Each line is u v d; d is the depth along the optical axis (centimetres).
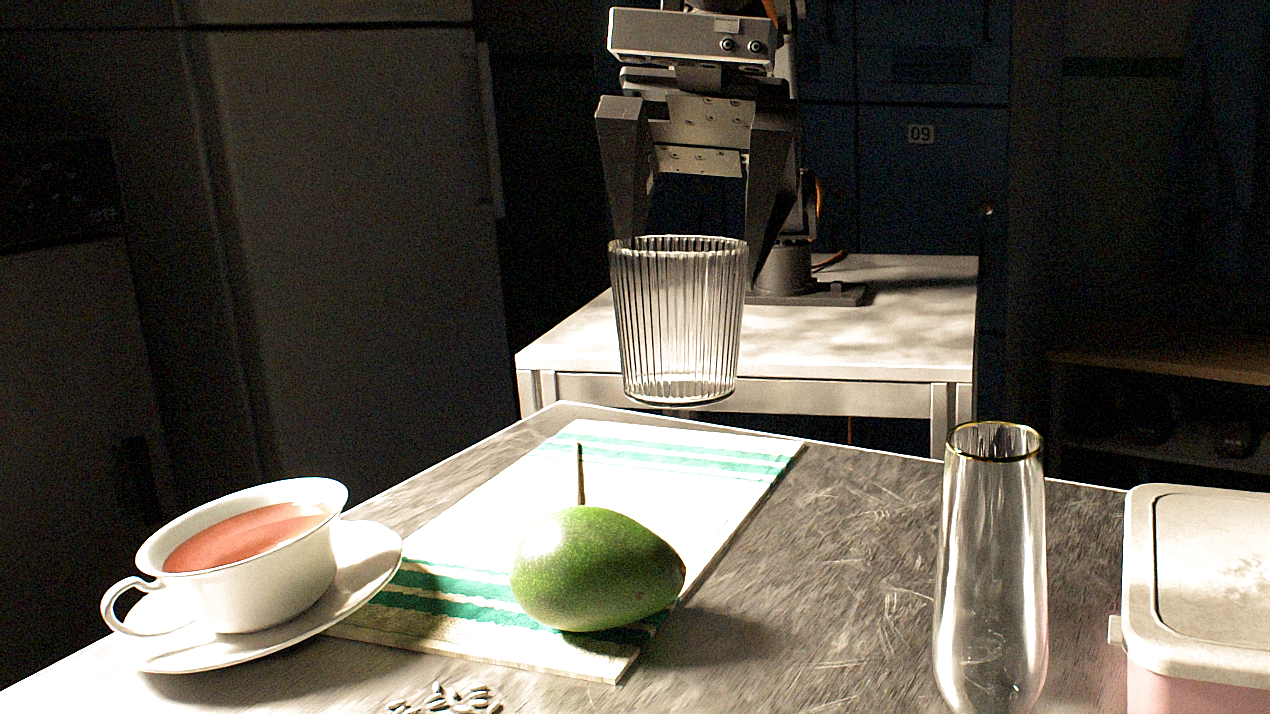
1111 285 226.3
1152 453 198.5
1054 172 220.4
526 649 57.3
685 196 211.8
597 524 57.4
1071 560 66.9
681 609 61.8
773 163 59.1
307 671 56.2
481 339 208.9
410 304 190.9
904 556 67.6
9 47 169.6
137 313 156.5
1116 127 217.6
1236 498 61.2
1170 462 230.9
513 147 280.2
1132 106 215.3
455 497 76.6
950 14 181.5
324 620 57.1
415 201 189.8
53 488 147.8
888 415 97.7
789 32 100.1
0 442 141.0
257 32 158.4
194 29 155.8
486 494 76.0
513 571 57.3
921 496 76.1
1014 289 196.2
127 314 155.2
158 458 161.5
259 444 171.7
